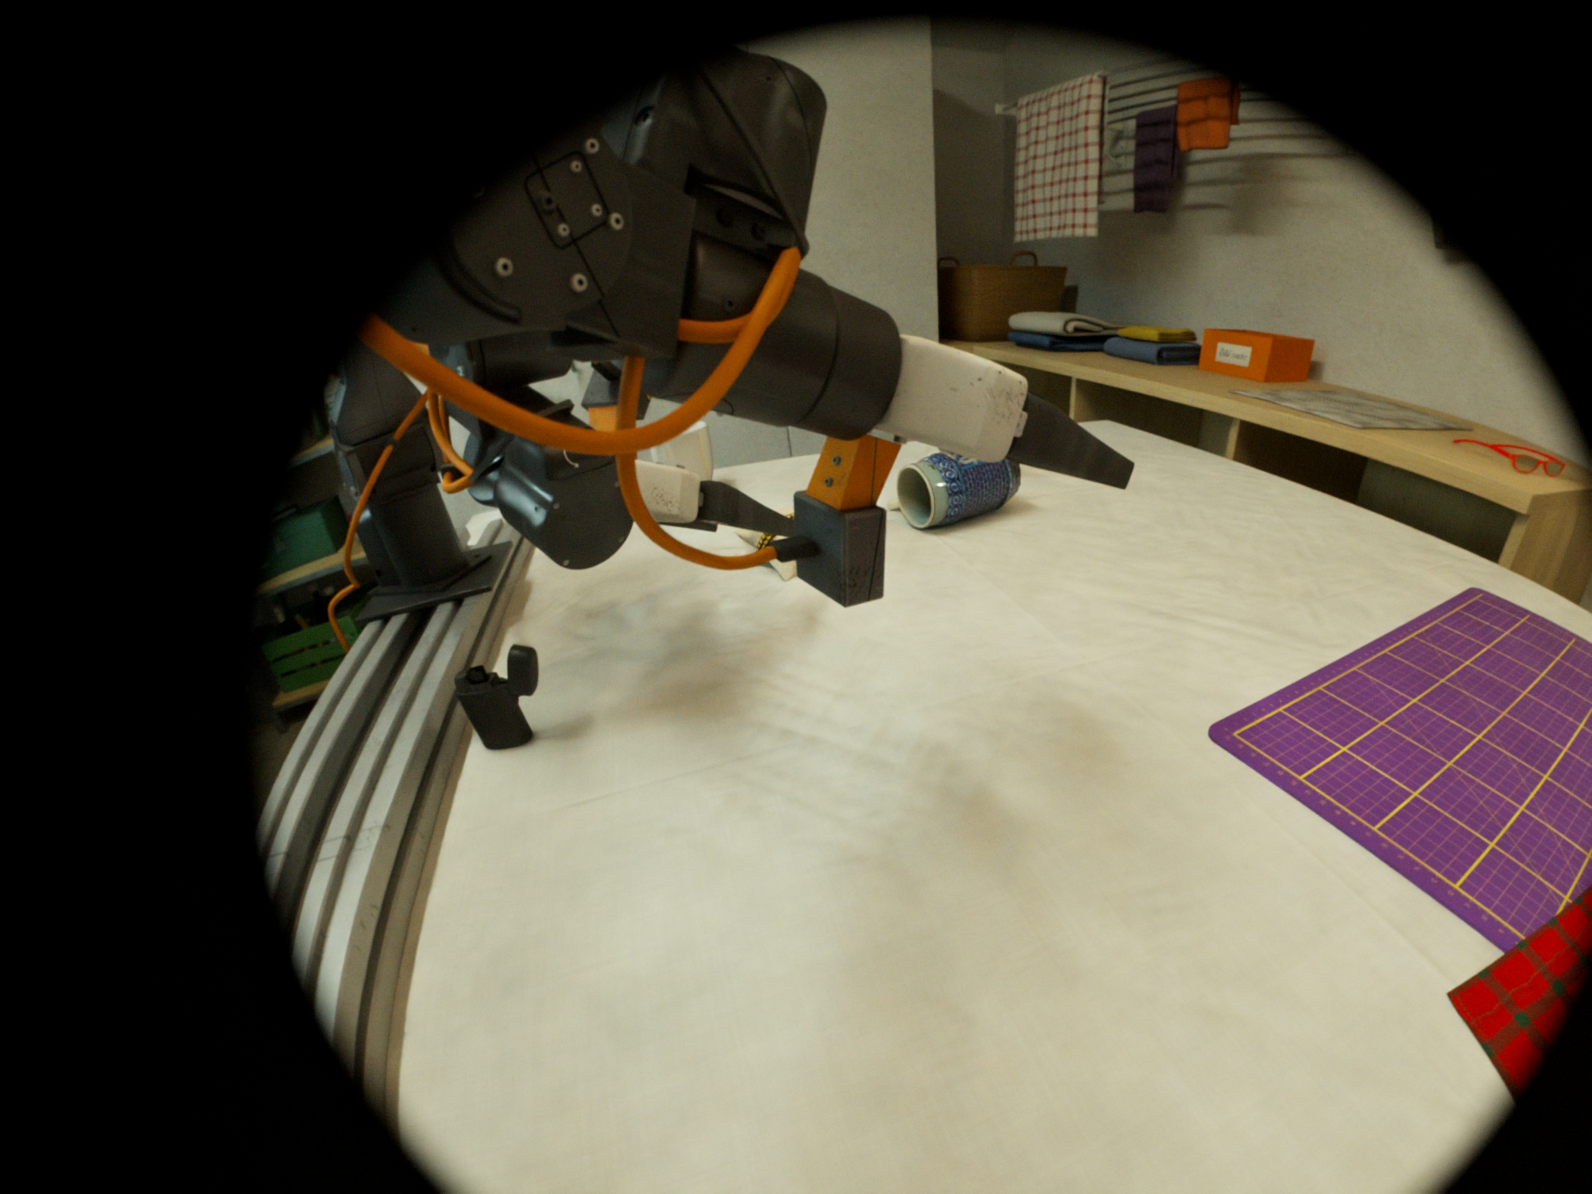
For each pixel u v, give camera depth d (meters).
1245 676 0.445
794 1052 0.236
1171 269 1.550
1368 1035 0.229
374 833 0.277
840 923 0.285
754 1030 0.243
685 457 0.793
